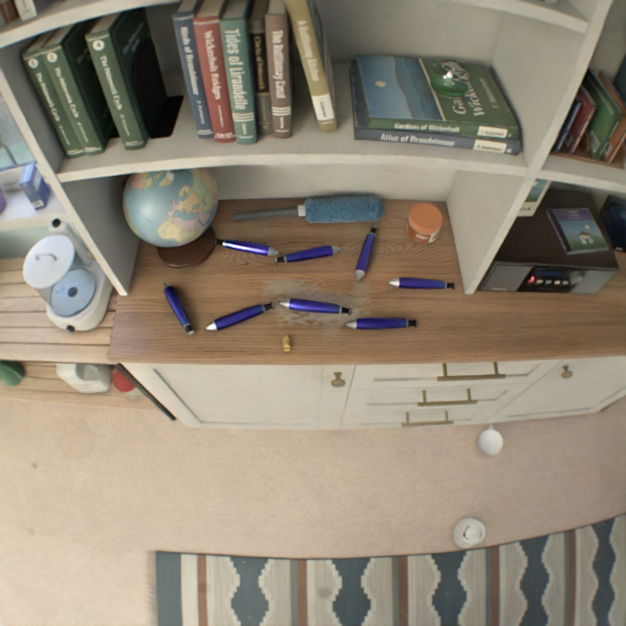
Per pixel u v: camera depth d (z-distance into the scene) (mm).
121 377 1535
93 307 1150
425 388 1200
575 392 1345
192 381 1169
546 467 1614
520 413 1548
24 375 1638
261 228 1120
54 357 1163
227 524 1546
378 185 1117
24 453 1629
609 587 1346
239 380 1155
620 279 1066
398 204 1154
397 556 1486
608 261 928
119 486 1594
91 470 1616
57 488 1574
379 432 1699
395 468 1638
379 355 976
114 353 977
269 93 612
